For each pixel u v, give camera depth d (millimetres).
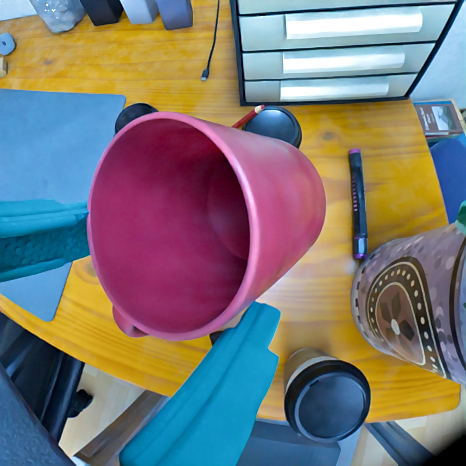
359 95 288
